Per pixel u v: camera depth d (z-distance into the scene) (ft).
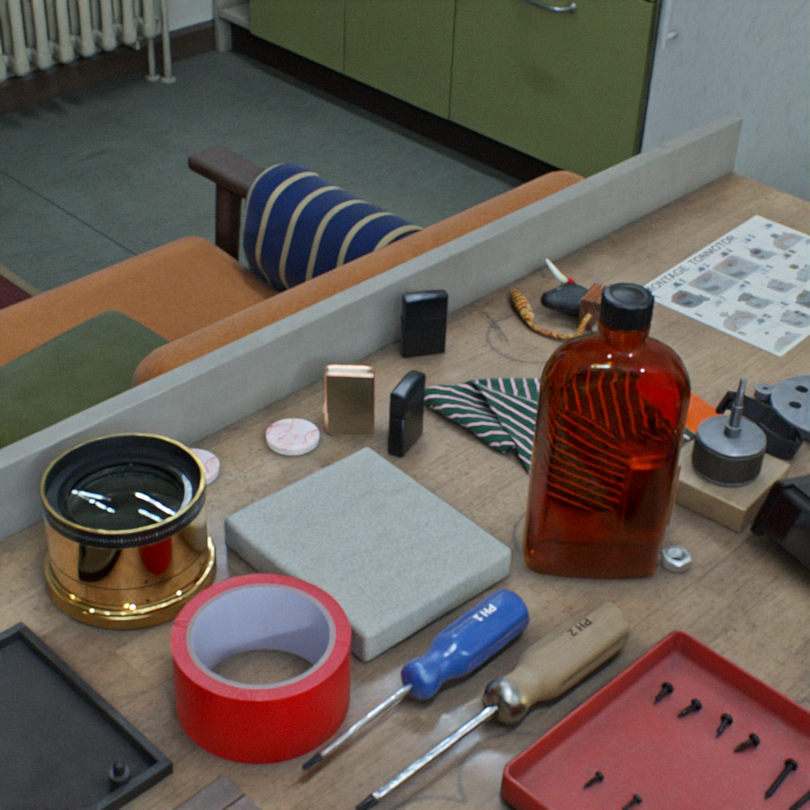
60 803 2.622
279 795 2.660
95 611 2.974
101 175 10.493
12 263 9.407
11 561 3.158
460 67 10.378
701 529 3.333
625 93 9.390
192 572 3.030
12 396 5.178
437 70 10.559
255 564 3.144
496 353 3.915
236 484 3.408
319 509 3.215
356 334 3.803
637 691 2.894
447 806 2.653
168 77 11.918
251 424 3.607
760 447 3.317
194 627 2.773
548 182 4.755
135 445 3.147
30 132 11.046
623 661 2.975
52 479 3.039
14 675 2.876
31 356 5.410
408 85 10.845
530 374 3.837
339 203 6.126
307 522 3.176
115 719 2.755
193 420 3.491
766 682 2.940
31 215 9.954
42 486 2.973
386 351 3.904
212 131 11.179
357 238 5.948
